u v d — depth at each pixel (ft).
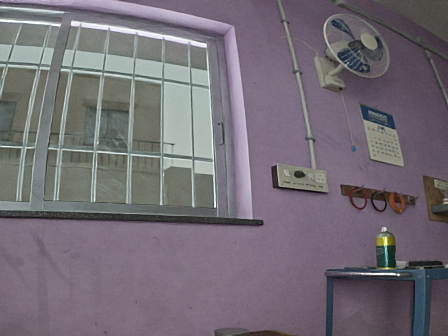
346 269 3.888
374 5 6.156
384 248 3.456
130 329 3.477
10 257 3.119
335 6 5.471
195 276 3.783
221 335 3.125
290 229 4.301
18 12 3.637
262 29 4.561
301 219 4.381
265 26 4.597
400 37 6.264
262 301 4.067
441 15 6.261
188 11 4.097
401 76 5.873
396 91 5.679
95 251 3.420
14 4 3.507
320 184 4.367
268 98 4.399
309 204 4.455
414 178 5.477
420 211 5.443
